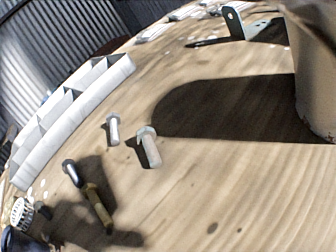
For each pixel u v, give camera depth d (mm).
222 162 148
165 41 416
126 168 193
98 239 146
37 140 360
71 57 2116
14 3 1288
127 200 164
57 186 229
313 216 85
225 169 143
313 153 113
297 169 113
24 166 254
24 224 193
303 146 121
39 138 363
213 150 161
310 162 110
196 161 161
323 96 94
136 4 2151
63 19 1841
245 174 132
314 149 114
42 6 1581
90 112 323
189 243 115
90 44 2224
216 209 125
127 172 188
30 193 254
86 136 279
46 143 277
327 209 82
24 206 204
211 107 197
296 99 142
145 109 251
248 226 105
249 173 131
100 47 2330
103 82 323
